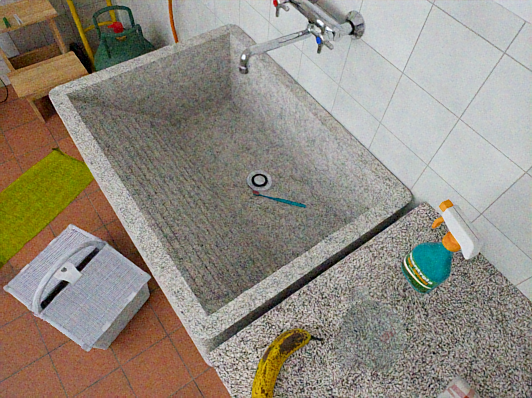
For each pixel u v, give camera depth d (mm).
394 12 752
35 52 2103
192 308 773
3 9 1871
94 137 1000
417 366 734
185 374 1510
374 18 798
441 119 783
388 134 930
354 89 952
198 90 1337
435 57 726
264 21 1127
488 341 768
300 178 1304
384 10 769
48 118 2129
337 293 798
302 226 1209
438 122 793
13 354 1507
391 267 836
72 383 1468
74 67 2023
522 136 662
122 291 1464
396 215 963
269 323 758
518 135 667
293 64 1112
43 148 2022
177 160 1184
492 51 635
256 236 1141
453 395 699
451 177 835
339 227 1216
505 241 799
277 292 801
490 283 832
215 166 1306
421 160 883
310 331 755
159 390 1475
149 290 1672
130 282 1484
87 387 1464
